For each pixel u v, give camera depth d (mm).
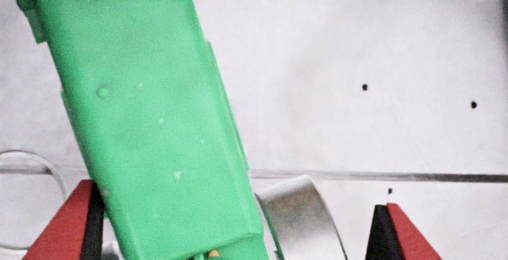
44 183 329
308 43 330
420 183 343
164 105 162
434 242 348
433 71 336
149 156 164
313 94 334
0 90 322
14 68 321
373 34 332
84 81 160
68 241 159
